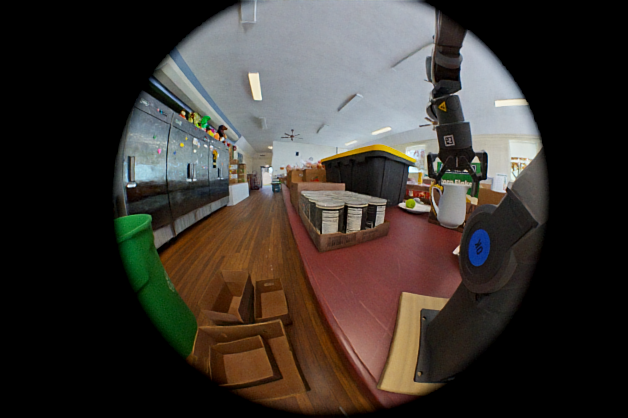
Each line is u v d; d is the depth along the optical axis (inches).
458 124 4.58
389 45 39.06
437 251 9.35
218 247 47.54
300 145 328.22
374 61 58.49
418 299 4.43
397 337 2.70
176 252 30.32
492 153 70.93
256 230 75.69
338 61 63.32
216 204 97.38
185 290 16.99
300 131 237.72
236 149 233.43
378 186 25.45
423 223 17.67
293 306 26.91
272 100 116.36
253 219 96.06
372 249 11.18
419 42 27.46
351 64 65.78
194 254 35.53
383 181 25.59
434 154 7.94
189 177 52.51
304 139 295.73
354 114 160.79
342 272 8.10
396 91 91.90
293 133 247.57
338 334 3.53
